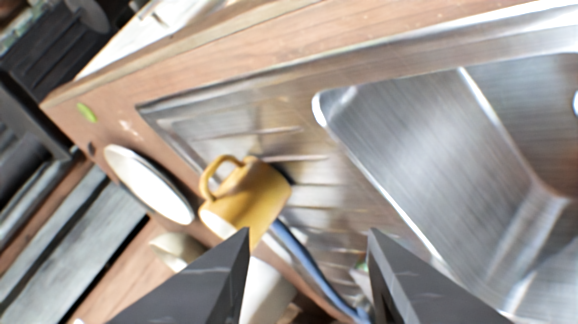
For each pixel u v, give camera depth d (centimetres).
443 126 77.1
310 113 69.0
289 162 83.3
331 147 72.0
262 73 68.3
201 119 89.6
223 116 84.5
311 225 95.5
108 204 270.7
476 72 76.5
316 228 94.9
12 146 337.3
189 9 98.2
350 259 96.8
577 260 76.1
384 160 73.2
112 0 233.8
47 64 247.5
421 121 75.5
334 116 69.9
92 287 229.2
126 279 213.3
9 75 240.0
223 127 87.2
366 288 91.2
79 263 241.5
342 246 94.7
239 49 68.0
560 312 72.9
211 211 83.7
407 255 15.6
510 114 78.4
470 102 79.0
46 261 277.4
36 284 261.3
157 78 86.7
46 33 247.6
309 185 84.4
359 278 89.7
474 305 13.3
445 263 77.9
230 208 83.6
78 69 254.0
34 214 345.2
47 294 241.9
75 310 224.6
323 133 70.7
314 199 87.6
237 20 63.8
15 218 336.0
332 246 97.1
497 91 76.7
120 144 121.3
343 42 56.5
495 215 81.6
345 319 121.5
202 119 89.4
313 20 56.5
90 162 362.3
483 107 79.9
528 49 43.4
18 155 258.7
